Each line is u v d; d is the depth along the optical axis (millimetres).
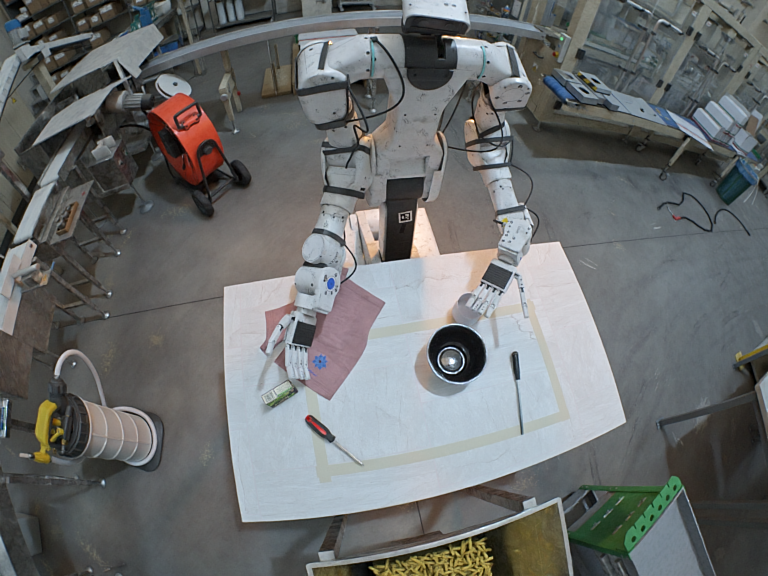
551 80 1970
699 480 1331
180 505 1252
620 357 1743
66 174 1264
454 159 2395
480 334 965
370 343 936
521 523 702
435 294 1016
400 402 867
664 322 1876
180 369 1578
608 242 2154
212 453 1402
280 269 1883
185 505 1257
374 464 789
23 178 1995
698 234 2377
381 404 862
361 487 760
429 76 580
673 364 1729
